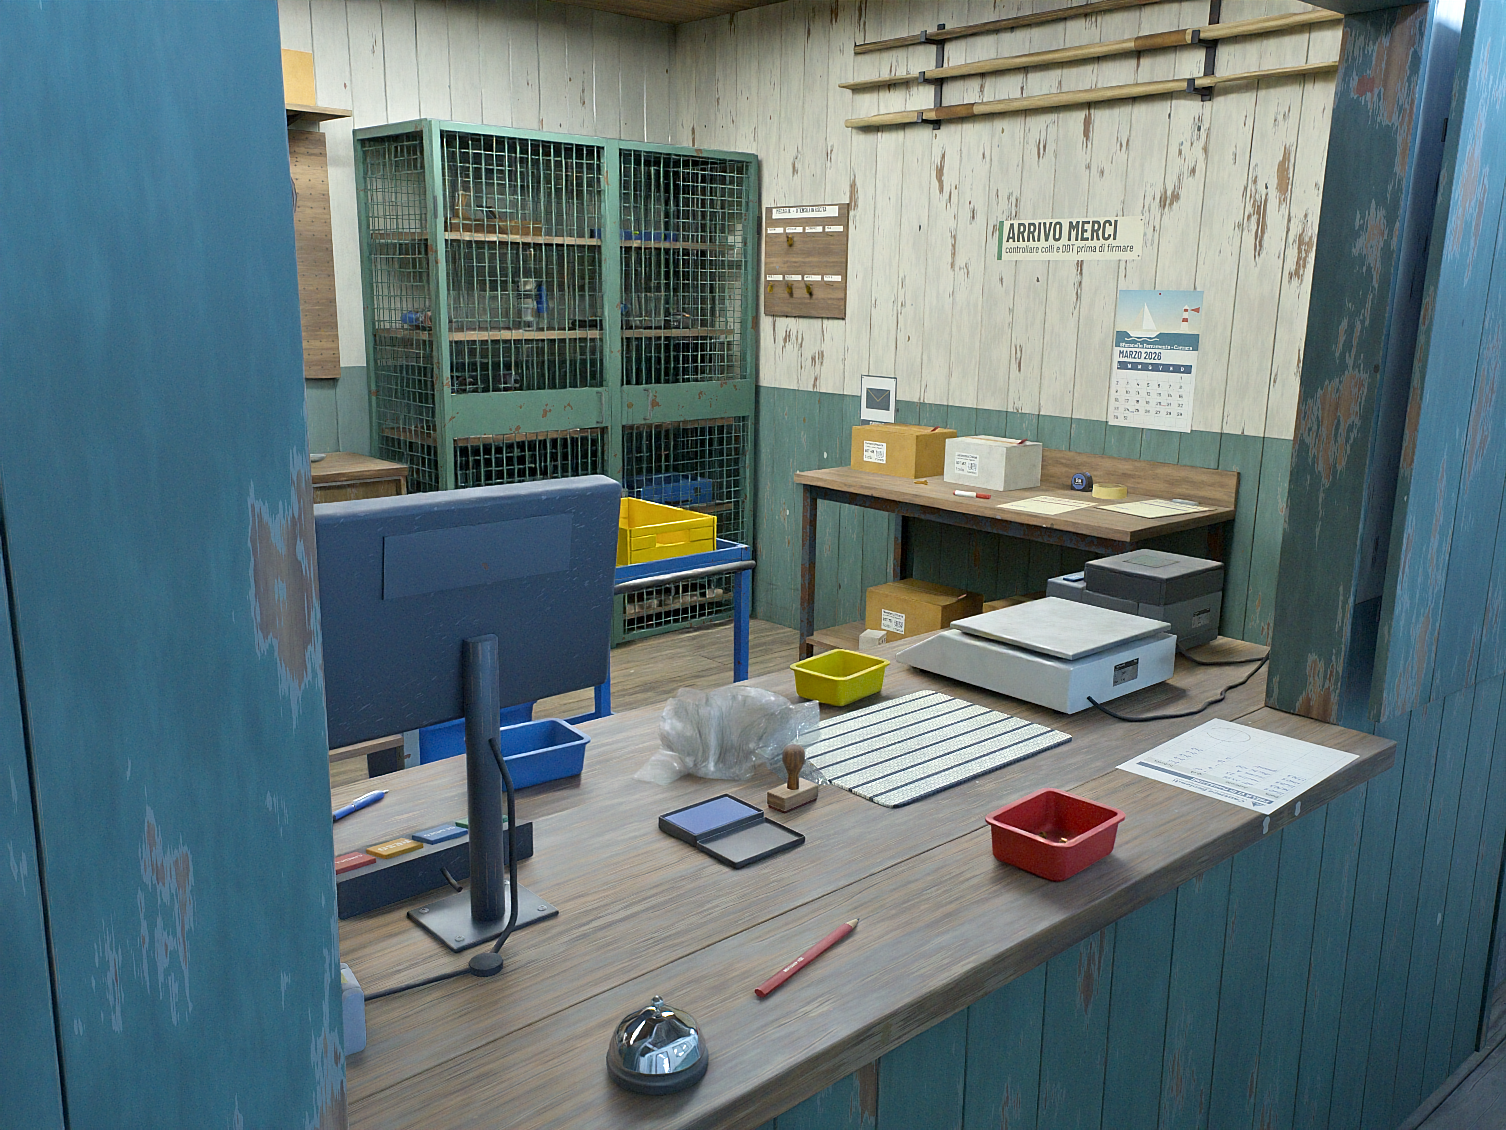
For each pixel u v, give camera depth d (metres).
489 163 5.358
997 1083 1.469
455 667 1.234
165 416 0.674
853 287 5.263
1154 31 4.139
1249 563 4.137
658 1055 1.024
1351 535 1.871
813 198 5.364
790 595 5.811
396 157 5.085
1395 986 2.316
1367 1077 2.296
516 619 1.265
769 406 5.744
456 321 5.146
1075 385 4.531
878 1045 1.143
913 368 5.080
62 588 0.653
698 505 5.646
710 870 1.415
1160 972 1.696
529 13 5.366
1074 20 4.347
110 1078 0.714
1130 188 4.272
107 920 0.697
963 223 4.802
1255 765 1.755
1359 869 2.107
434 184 4.547
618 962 1.224
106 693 0.677
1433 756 2.247
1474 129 1.739
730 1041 1.101
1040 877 1.413
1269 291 3.969
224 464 0.700
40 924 0.674
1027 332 4.652
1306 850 1.950
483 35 5.245
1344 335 1.841
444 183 5.217
